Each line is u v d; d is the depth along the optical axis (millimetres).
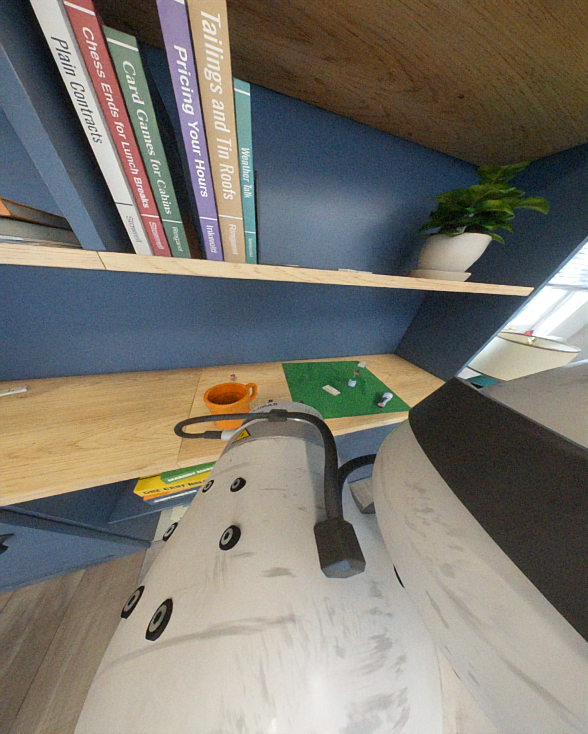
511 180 426
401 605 54
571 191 355
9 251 169
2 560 402
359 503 886
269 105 293
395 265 537
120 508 502
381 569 59
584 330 1226
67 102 159
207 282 436
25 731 423
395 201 428
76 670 489
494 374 710
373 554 62
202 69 155
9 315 379
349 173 373
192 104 159
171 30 136
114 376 514
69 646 518
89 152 179
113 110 162
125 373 531
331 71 250
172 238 230
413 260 542
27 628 538
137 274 390
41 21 128
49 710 444
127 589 614
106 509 477
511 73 235
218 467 88
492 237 367
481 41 207
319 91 279
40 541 372
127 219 202
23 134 134
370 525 79
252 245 255
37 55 136
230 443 108
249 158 201
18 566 450
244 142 193
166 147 194
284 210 385
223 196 209
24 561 439
